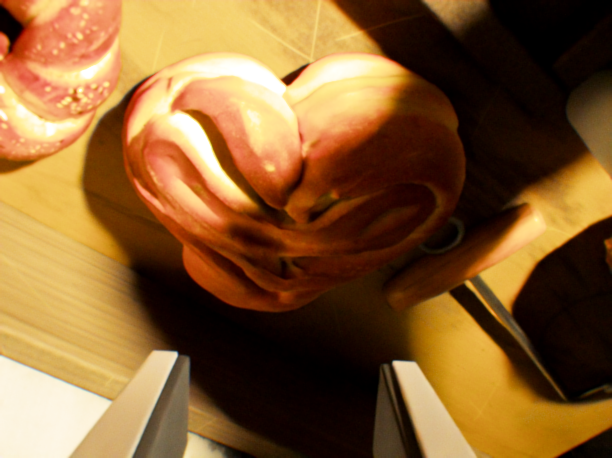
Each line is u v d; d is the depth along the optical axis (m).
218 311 0.362
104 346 0.289
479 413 0.454
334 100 0.243
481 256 0.319
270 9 0.250
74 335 0.281
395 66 0.253
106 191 0.301
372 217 0.260
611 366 0.429
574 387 0.442
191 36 0.254
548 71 0.255
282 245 0.275
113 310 0.306
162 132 0.239
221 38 0.256
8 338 0.261
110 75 0.243
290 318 0.371
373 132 0.240
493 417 0.459
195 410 0.306
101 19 0.222
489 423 0.464
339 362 0.402
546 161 0.310
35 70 0.230
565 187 0.322
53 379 0.285
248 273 0.281
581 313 0.389
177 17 0.249
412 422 0.079
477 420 0.460
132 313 0.314
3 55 0.238
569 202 0.328
